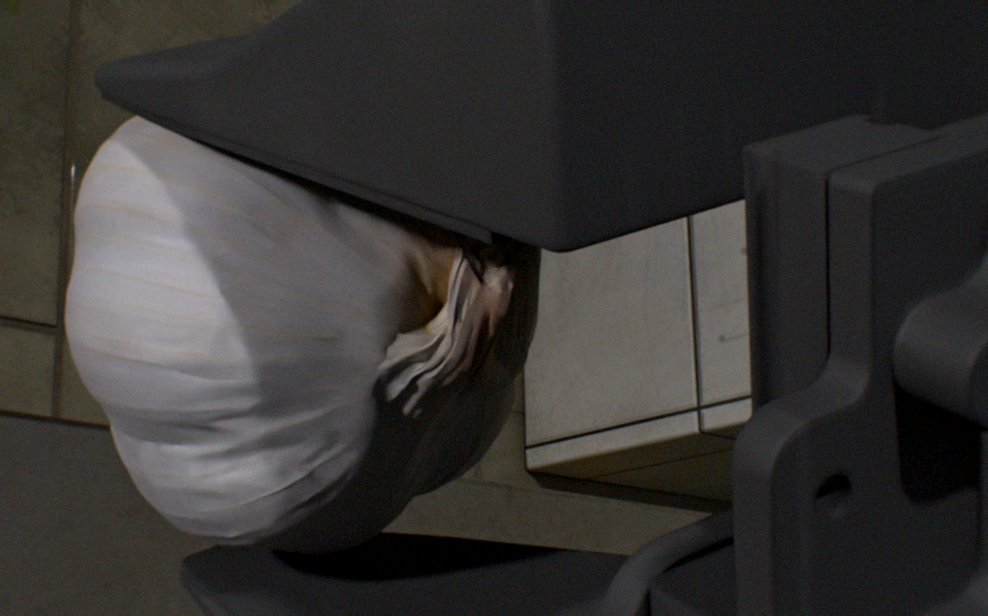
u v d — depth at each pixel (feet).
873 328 0.311
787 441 0.307
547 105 0.335
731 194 0.364
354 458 0.541
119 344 0.530
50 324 4.197
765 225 0.330
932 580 0.339
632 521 1.700
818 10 0.362
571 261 5.156
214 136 0.482
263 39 0.434
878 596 0.332
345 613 0.579
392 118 0.388
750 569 0.321
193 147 0.533
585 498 1.665
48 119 4.315
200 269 0.524
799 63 0.364
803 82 0.366
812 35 0.363
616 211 0.349
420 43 0.368
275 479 0.541
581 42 0.333
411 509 1.515
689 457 5.011
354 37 0.393
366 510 0.567
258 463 0.539
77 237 0.564
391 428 0.542
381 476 0.552
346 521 0.571
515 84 0.341
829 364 0.322
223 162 0.529
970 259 0.319
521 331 0.541
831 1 0.364
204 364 0.520
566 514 1.641
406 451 0.552
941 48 0.384
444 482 0.598
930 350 0.308
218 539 0.564
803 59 0.364
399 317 0.533
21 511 1.267
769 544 0.313
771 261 0.332
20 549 1.260
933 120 0.389
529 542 1.601
